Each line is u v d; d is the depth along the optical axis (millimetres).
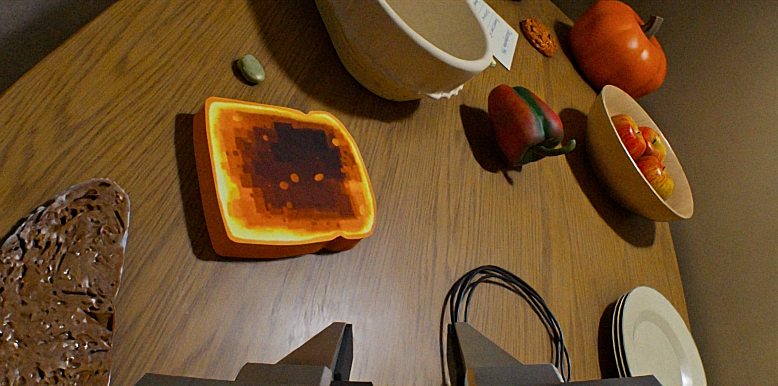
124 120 296
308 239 311
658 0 1253
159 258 267
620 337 470
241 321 278
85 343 209
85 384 199
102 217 245
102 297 226
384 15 384
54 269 216
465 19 495
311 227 318
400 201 412
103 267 233
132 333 236
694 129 904
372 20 393
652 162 651
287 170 331
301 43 443
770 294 599
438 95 442
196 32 373
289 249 311
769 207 671
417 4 532
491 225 471
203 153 309
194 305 265
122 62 316
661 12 1212
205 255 285
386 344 329
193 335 256
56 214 229
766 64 813
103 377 205
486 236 458
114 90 302
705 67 962
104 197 249
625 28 821
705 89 931
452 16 506
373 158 420
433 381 335
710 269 711
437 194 446
